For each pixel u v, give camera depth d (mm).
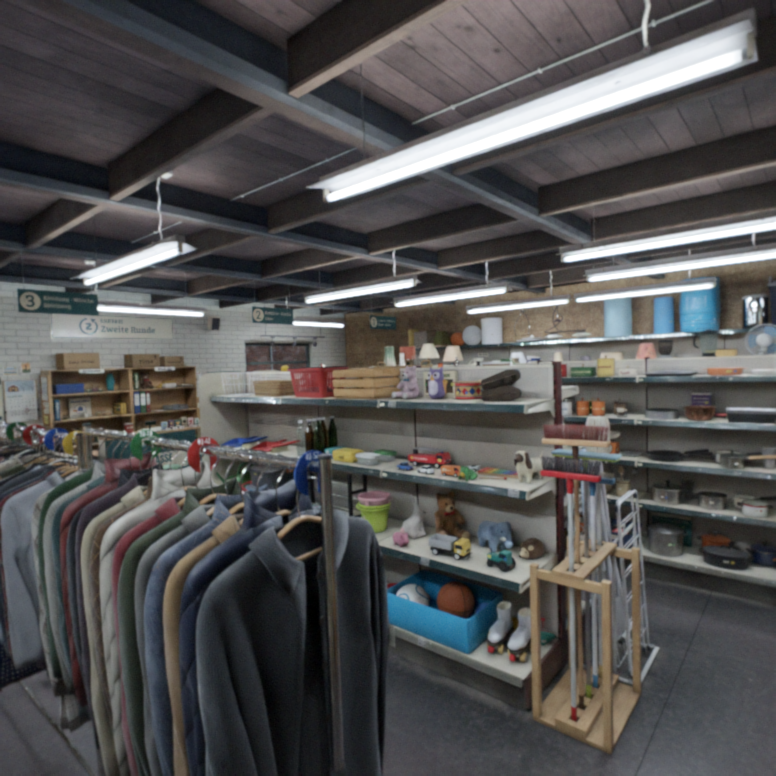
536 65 2160
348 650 1201
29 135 2619
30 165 2773
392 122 2512
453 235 4203
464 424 3252
